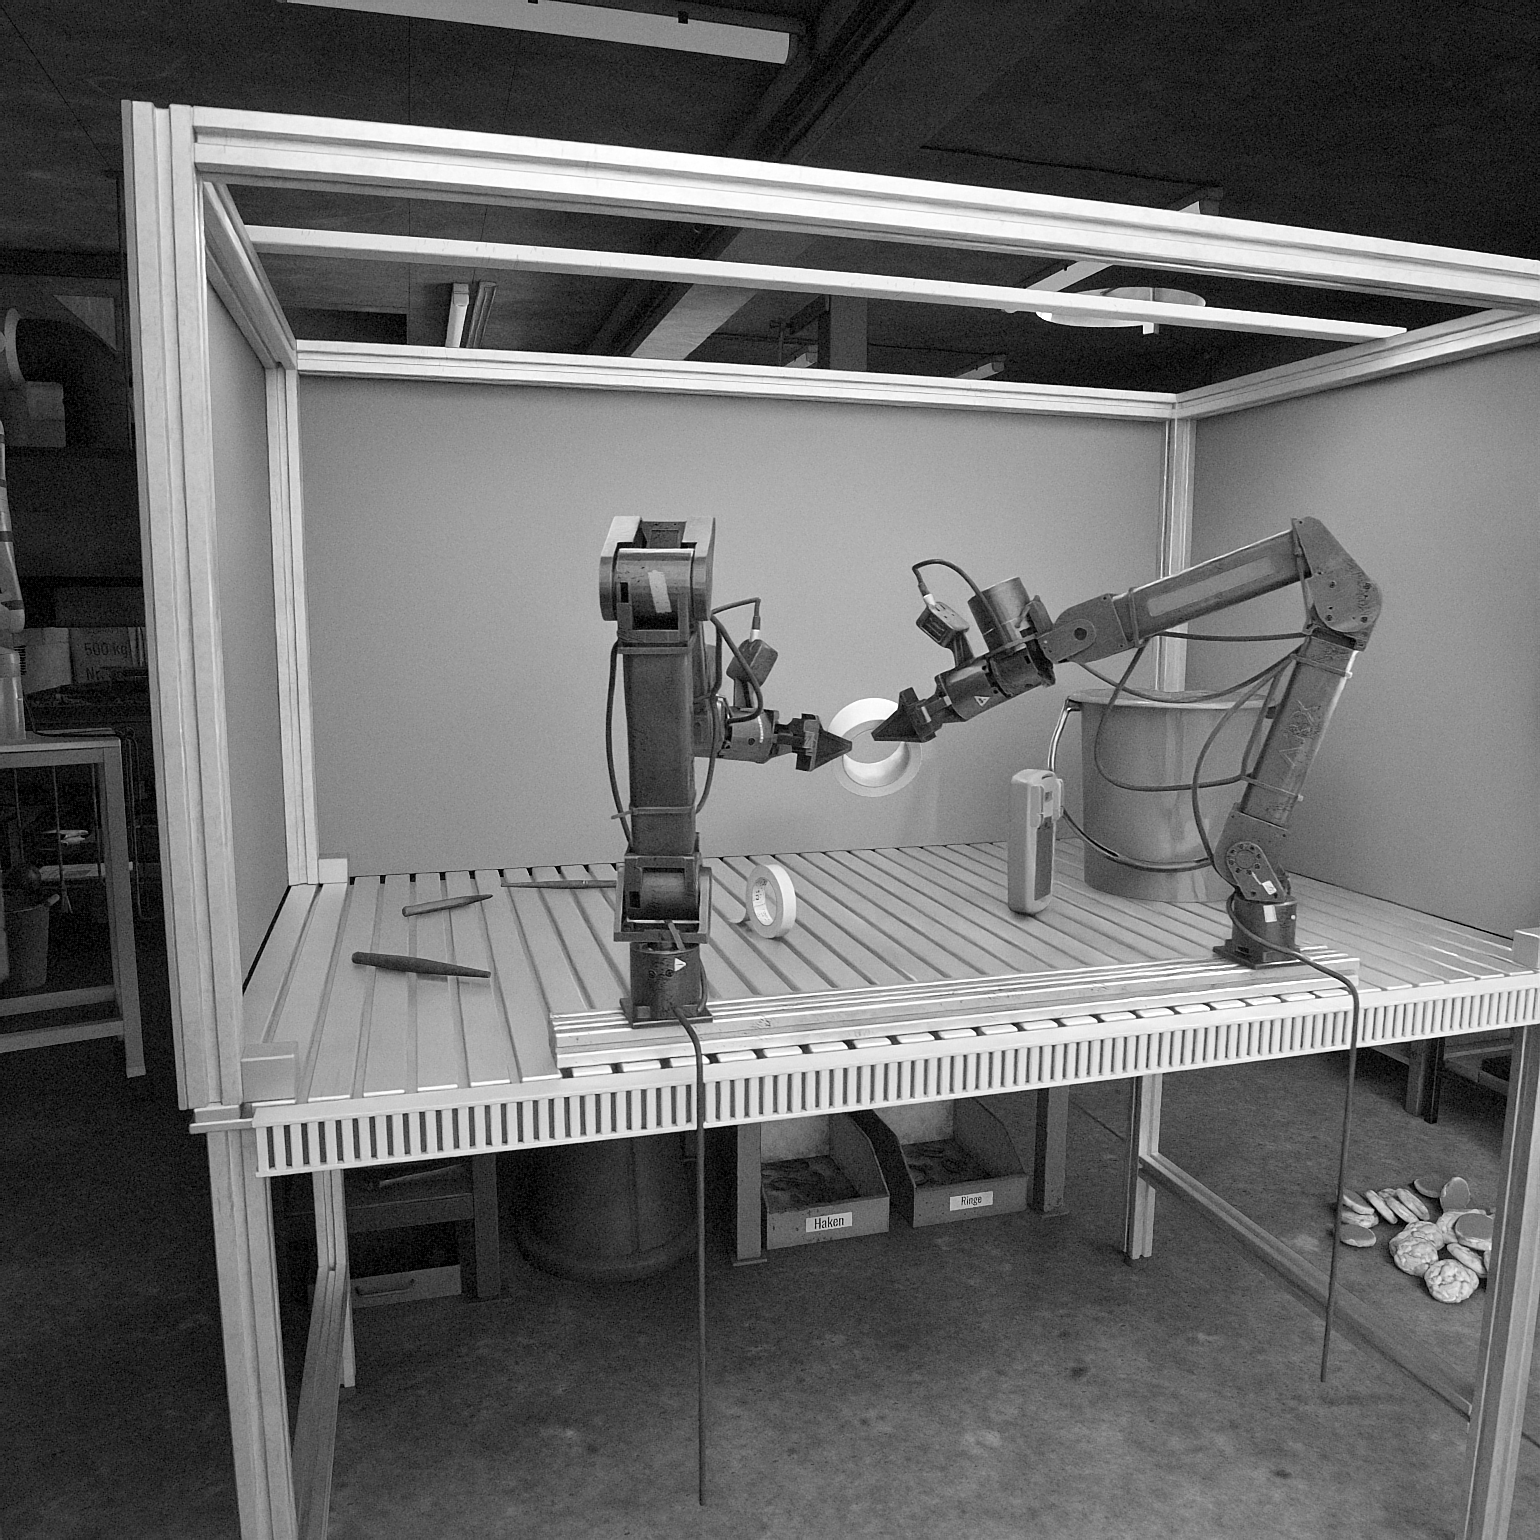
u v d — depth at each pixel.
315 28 3.013
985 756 1.985
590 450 1.743
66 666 7.292
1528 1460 1.638
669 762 1.004
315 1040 1.106
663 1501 1.577
